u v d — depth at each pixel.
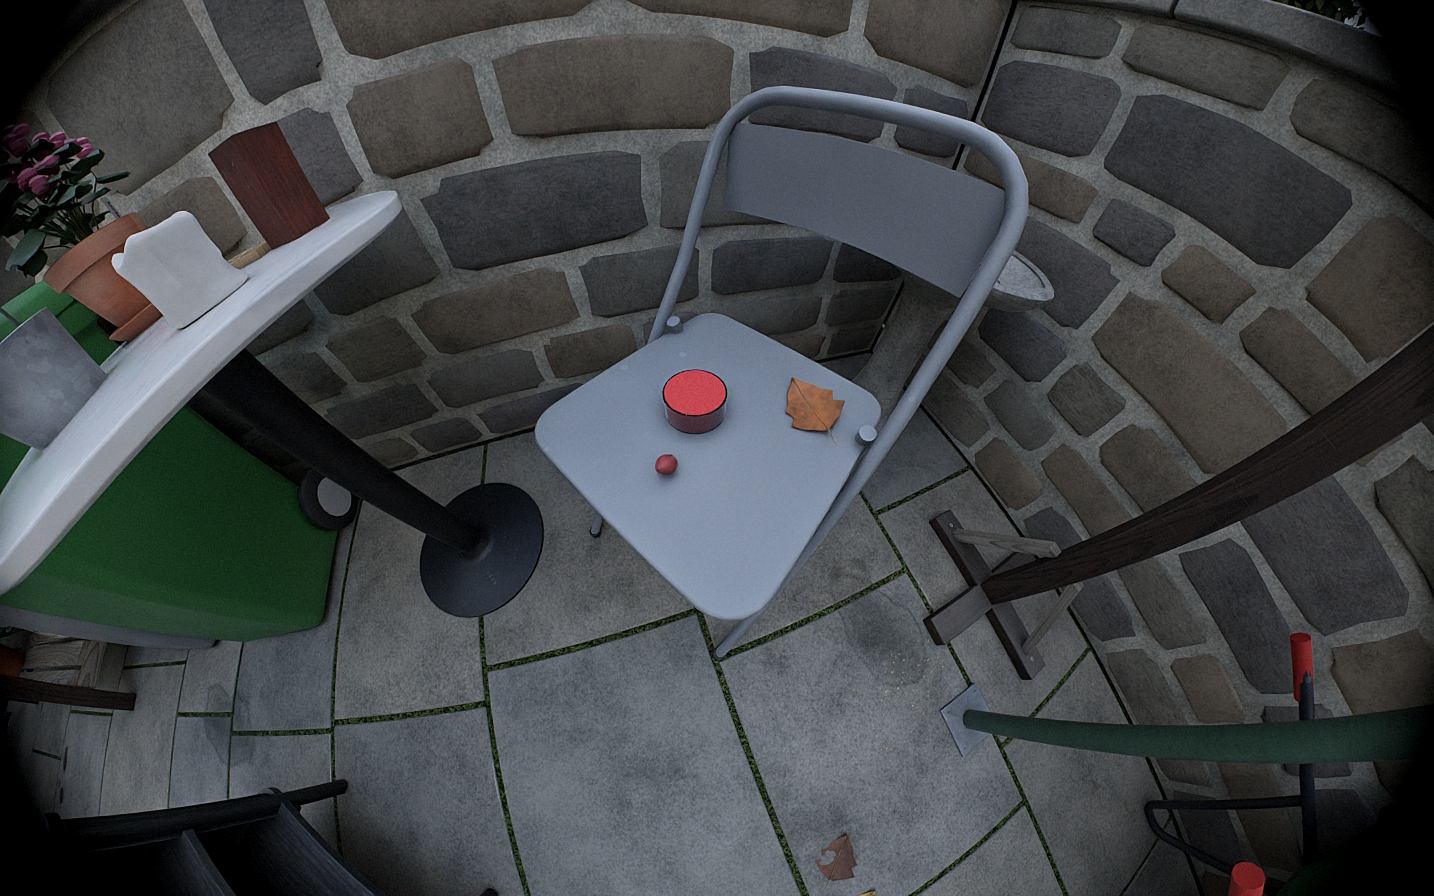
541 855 0.347
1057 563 0.457
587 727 0.504
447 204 0.418
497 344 0.681
